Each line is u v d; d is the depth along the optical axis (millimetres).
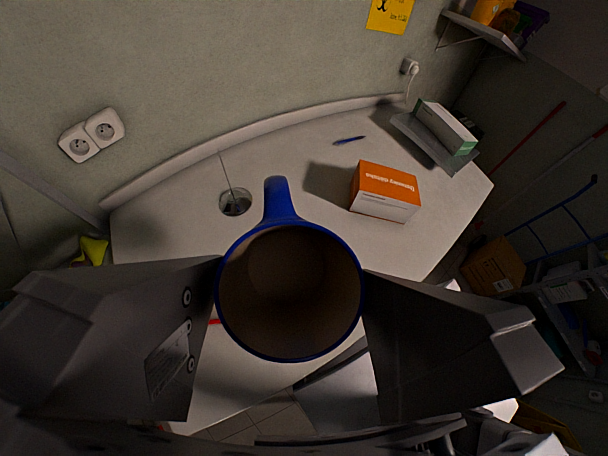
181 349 54
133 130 322
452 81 864
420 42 512
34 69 127
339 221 451
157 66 254
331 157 542
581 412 472
